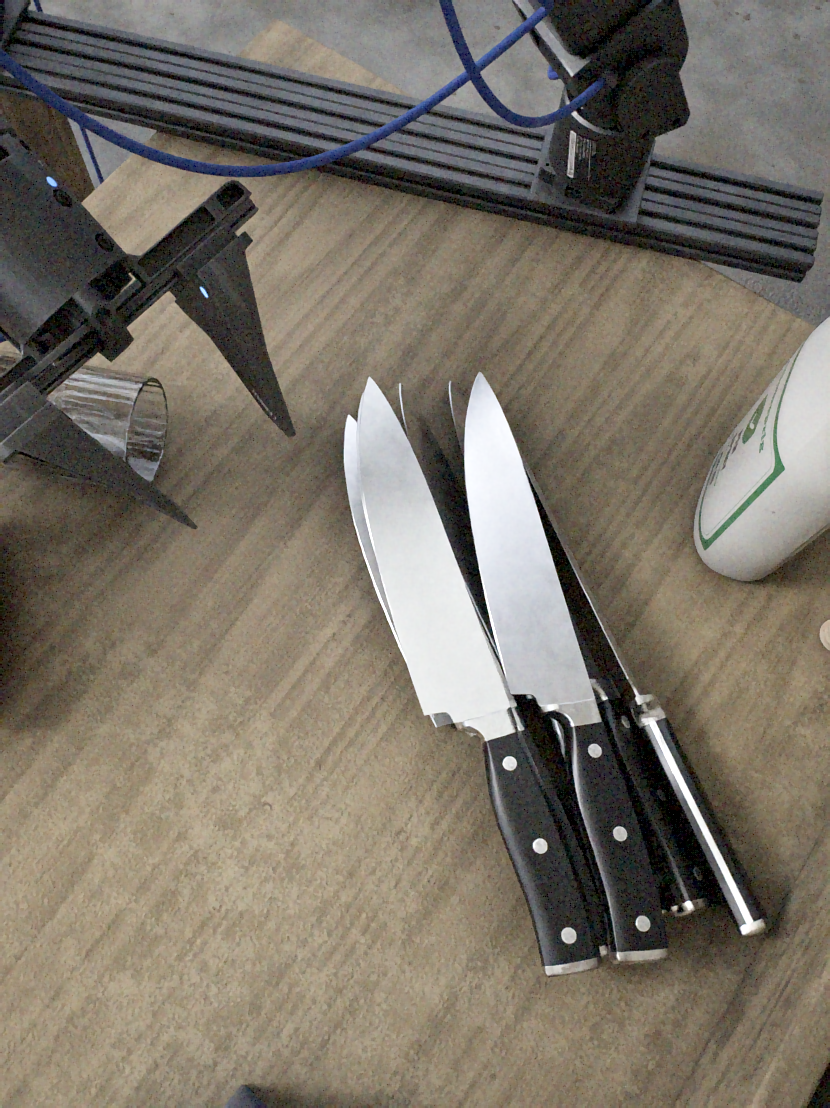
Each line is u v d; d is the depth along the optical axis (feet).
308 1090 1.455
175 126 2.056
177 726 1.639
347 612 1.719
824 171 5.780
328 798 1.604
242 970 1.510
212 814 1.590
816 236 1.955
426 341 1.923
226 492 1.795
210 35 6.013
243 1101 1.366
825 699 1.689
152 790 1.601
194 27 6.032
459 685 1.547
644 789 1.541
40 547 1.745
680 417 1.878
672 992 1.517
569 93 1.791
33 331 1.192
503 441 1.739
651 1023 1.501
